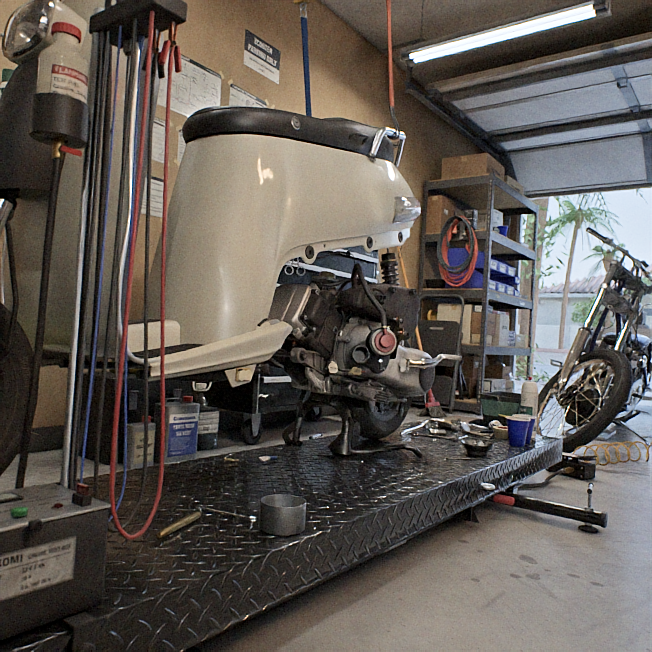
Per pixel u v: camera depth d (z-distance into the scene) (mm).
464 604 1228
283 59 3556
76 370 808
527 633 1119
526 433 2119
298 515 1041
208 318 1296
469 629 1121
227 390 2850
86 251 811
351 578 1326
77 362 807
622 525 1867
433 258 5280
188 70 2975
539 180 5723
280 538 1020
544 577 1400
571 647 1076
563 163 5467
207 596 844
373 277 3571
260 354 1287
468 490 1612
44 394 2430
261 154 1395
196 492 1271
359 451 1769
